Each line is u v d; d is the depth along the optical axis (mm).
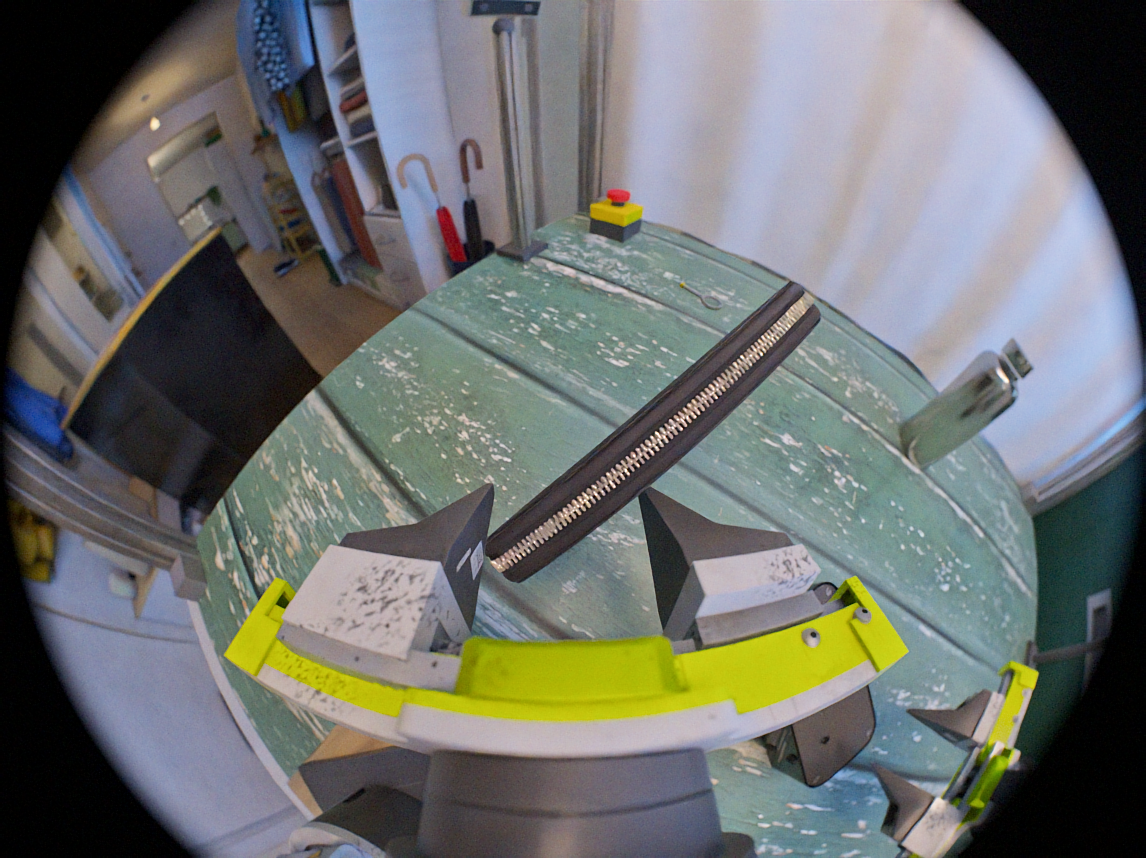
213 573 169
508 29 148
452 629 71
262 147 1196
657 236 482
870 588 182
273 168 1620
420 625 54
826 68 136
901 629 153
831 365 326
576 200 1090
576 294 375
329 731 121
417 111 556
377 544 74
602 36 224
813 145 246
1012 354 95
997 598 122
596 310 357
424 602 58
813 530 218
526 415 278
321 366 1328
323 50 281
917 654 133
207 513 677
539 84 570
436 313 360
